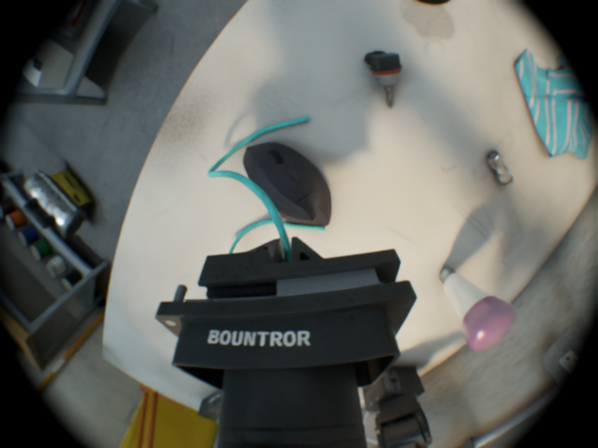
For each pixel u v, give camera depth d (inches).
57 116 37.32
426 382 14.95
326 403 2.14
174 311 2.97
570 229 10.09
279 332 2.75
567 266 9.34
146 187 9.63
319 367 2.52
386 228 10.24
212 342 2.68
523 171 8.79
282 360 2.44
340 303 2.85
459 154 8.76
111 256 53.59
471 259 10.92
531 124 7.74
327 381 2.39
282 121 8.56
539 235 10.29
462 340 13.91
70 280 43.60
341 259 3.48
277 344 2.62
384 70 6.55
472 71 7.19
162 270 11.46
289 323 2.85
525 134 8.00
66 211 37.21
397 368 14.44
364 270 3.36
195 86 7.94
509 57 6.55
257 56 7.53
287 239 5.30
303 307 2.88
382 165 9.14
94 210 48.06
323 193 8.62
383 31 6.93
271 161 7.35
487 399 9.55
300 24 6.98
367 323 2.69
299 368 2.45
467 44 6.69
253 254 3.81
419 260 10.90
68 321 44.78
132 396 43.74
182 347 2.62
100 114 38.50
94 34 22.74
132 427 25.64
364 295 2.89
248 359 2.48
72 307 48.99
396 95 7.99
